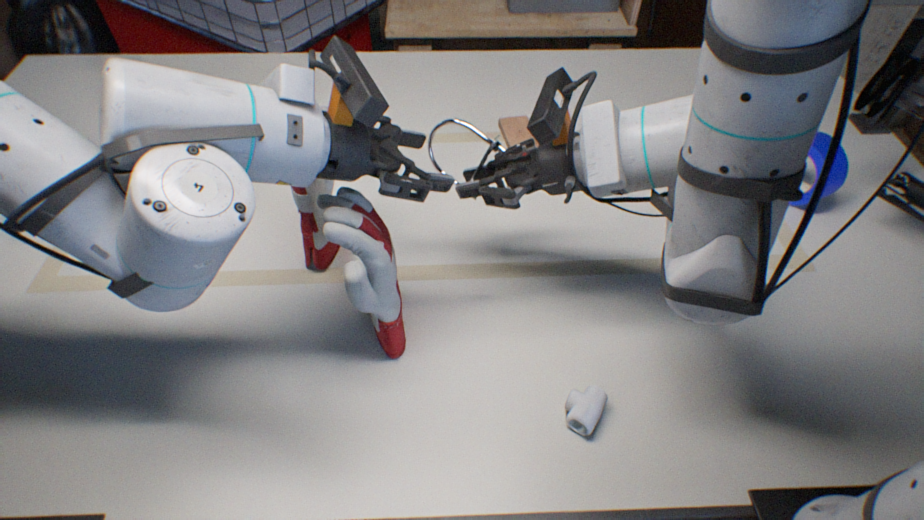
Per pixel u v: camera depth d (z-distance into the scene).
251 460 0.673
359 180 1.012
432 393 0.734
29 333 0.790
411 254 0.895
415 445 0.688
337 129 0.587
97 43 2.457
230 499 0.643
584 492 0.652
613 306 0.831
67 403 0.720
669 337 0.795
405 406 0.722
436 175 0.658
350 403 0.724
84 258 0.539
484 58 1.300
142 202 0.445
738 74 0.421
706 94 0.456
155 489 0.650
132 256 0.503
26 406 0.717
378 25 3.109
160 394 0.729
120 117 0.459
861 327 0.810
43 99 1.172
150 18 2.057
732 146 0.460
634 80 1.243
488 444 0.689
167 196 0.450
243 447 0.684
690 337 0.796
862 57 1.472
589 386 0.716
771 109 0.426
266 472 0.664
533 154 0.730
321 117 0.566
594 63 1.290
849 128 1.131
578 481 0.661
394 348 0.749
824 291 0.853
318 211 0.791
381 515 0.633
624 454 0.683
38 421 0.704
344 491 0.650
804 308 0.832
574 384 0.745
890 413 0.722
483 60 1.294
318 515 0.633
